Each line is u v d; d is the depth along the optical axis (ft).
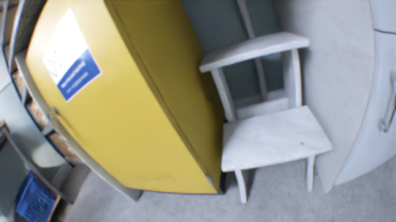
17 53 0.622
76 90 0.869
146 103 0.822
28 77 0.853
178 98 1.030
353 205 0.777
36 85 0.960
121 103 0.860
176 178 1.351
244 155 1.233
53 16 0.497
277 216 1.229
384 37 0.183
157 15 0.940
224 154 1.335
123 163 1.409
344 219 0.744
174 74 1.041
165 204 1.901
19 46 0.581
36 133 2.936
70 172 3.821
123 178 1.729
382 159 0.589
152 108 0.837
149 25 0.824
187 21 1.619
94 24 0.552
